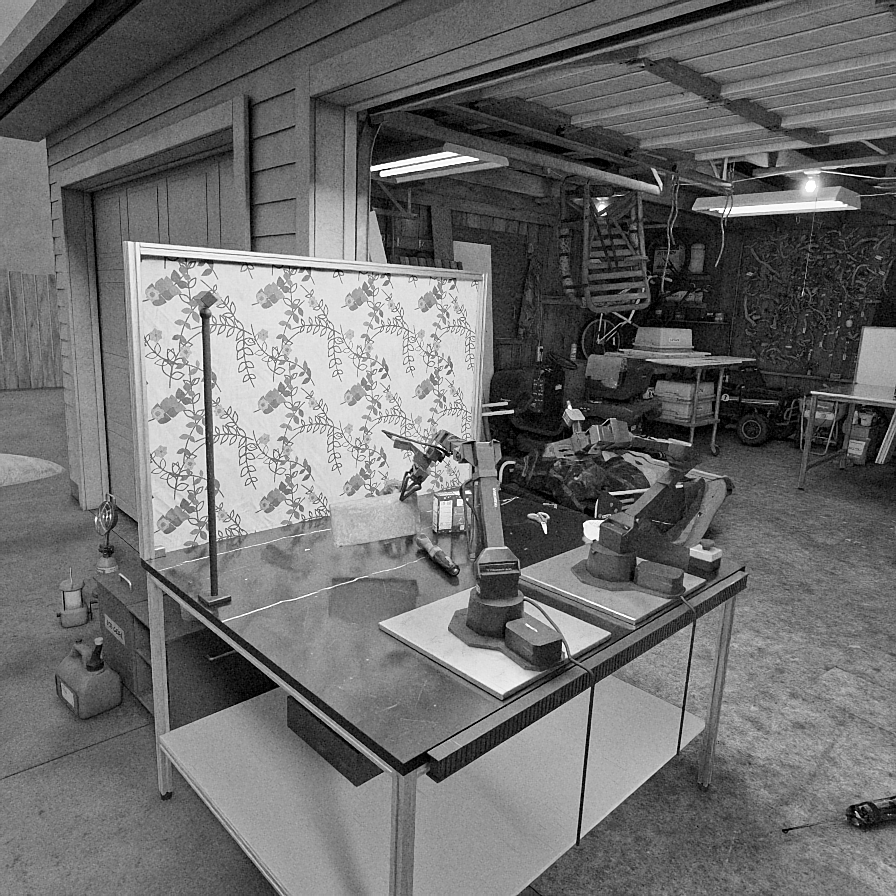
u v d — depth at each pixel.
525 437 6.873
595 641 1.508
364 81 1.929
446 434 1.902
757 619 3.433
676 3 1.345
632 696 2.300
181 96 2.873
